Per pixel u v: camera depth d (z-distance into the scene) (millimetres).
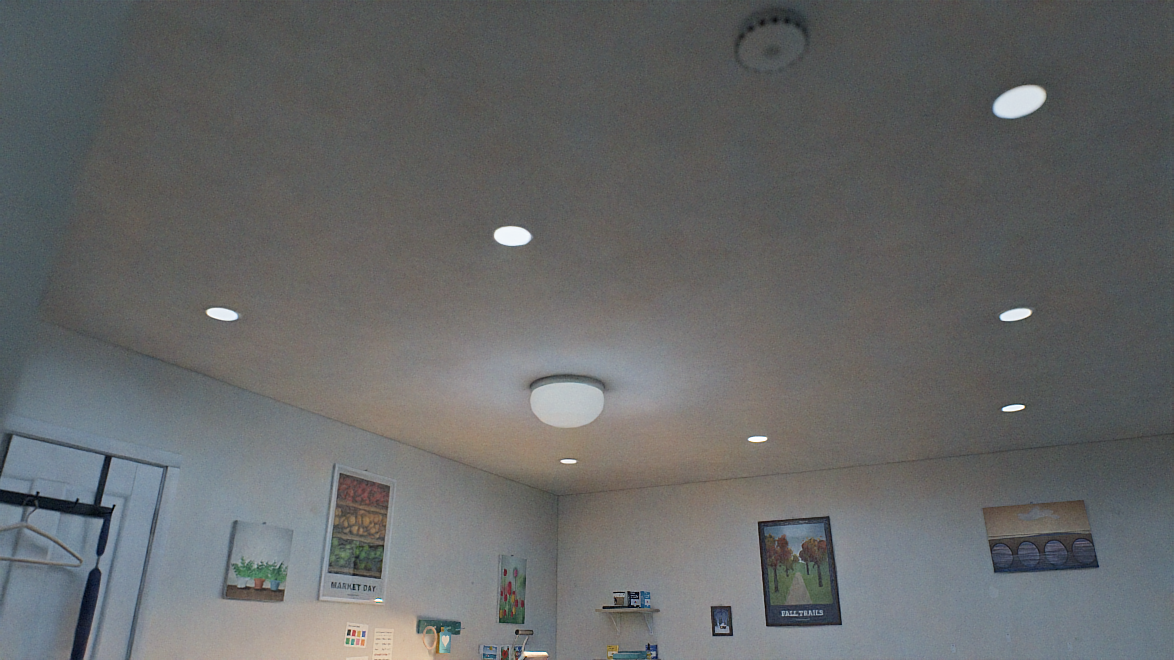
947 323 2643
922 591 4317
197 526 2989
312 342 2803
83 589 2571
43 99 691
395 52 1438
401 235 2078
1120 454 4102
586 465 4682
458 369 3074
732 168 1789
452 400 3457
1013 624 4065
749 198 1908
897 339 2780
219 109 1588
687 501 5133
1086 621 3923
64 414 2613
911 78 1503
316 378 3176
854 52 1438
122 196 1893
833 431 3959
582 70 1485
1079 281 2339
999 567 4167
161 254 2174
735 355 2930
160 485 2886
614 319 2609
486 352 2898
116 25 770
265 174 1808
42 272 664
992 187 1860
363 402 3485
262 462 3321
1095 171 1795
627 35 1399
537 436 4042
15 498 2426
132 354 2874
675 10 1344
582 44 1420
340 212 1967
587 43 1418
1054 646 3949
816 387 3290
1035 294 2425
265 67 1473
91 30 745
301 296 2436
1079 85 1518
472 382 3224
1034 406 3560
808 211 1965
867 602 4427
